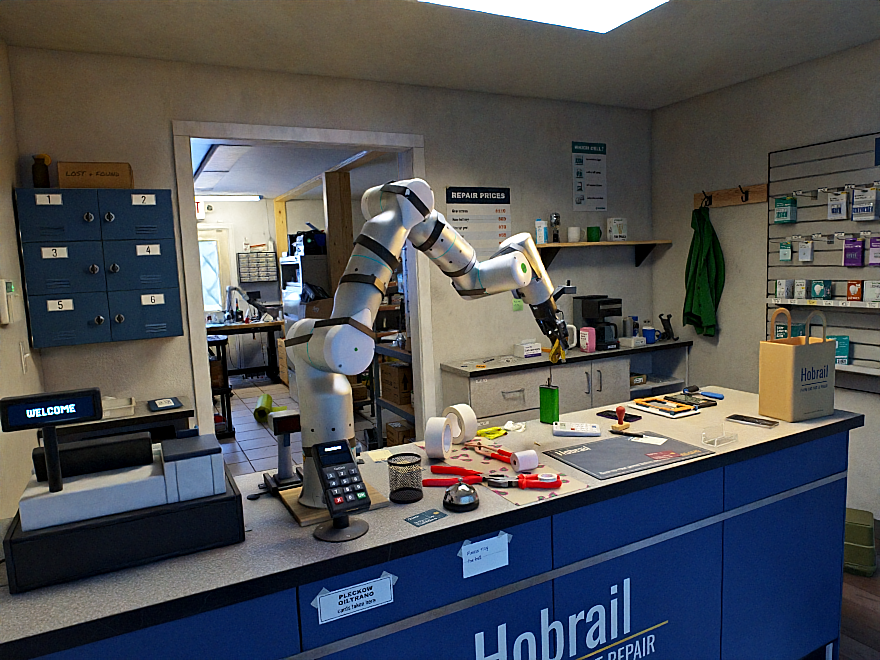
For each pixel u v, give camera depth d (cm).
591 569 152.6
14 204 229.8
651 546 162.0
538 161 367.4
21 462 197.9
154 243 249.2
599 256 395.2
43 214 230.7
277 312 797.6
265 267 818.7
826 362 196.0
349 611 122.8
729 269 363.4
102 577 111.8
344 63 286.7
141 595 105.0
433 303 342.5
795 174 320.0
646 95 367.7
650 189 411.1
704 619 174.7
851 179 295.1
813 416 195.7
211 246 803.3
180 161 275.7
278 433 147.6
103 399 263.5
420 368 342.7
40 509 108.8
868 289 282.7
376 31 248.8
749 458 171.8
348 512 120.6
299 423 149.8
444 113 336.1
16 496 185.6
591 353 358.4
